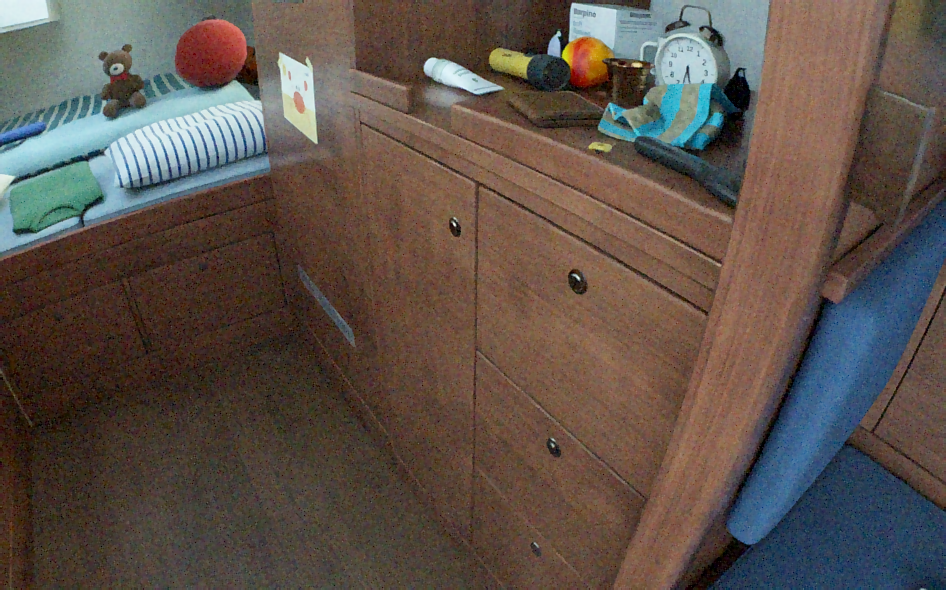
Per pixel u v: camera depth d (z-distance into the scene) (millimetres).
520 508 774
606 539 609
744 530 433
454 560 1072
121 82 1687
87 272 1241
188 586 968
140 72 2673
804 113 224
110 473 1196
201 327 1522
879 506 588
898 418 630
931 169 451
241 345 1630
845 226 301
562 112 614
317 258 1248
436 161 675
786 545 564
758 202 264
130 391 1457
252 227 1481
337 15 776
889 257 357
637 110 579
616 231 436
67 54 2354
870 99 209
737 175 462
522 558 826
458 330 759
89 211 1244
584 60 765
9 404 1166
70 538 1013
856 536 553
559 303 553
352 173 910
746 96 677
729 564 615
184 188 1343
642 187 398
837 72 202
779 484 391
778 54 224
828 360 328
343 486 1228
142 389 1468
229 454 1289
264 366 1577
